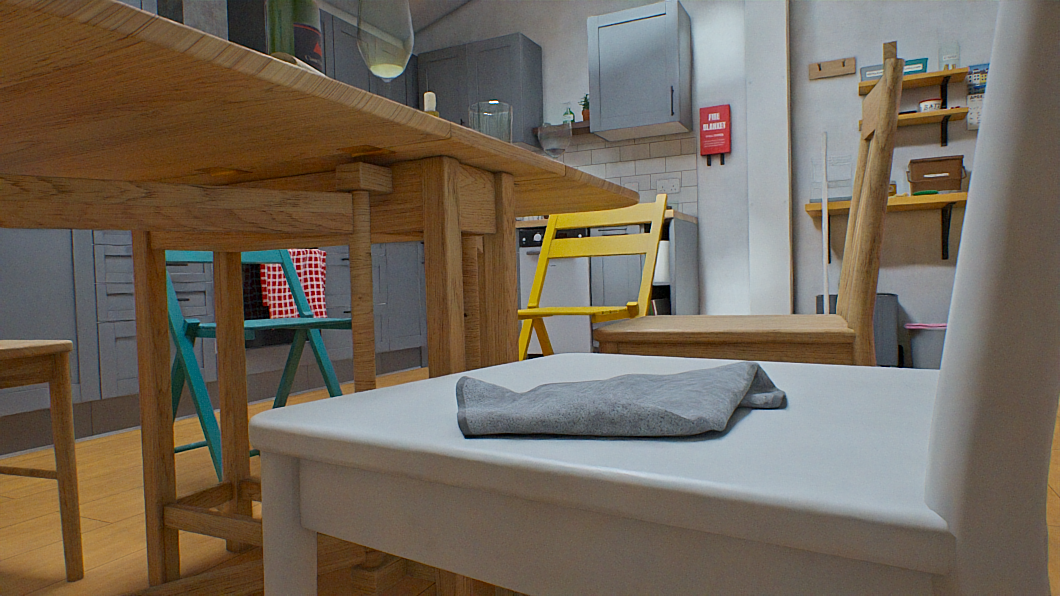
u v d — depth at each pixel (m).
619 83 4.054
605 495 0.299
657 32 3.939
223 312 1.367
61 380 1.252
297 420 0.430
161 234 1.199
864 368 0.590
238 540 1.146
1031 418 0.216
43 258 2.317
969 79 3.542
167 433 1.239
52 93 0.590
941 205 3.455
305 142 0.821
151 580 1.238
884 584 0.246
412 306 4.231
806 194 3.923
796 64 3.916
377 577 0.930
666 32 3.908
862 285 1.004
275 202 0.861
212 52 0.520
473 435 0.373
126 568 1.320
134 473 2.016
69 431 1.262
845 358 1.023
